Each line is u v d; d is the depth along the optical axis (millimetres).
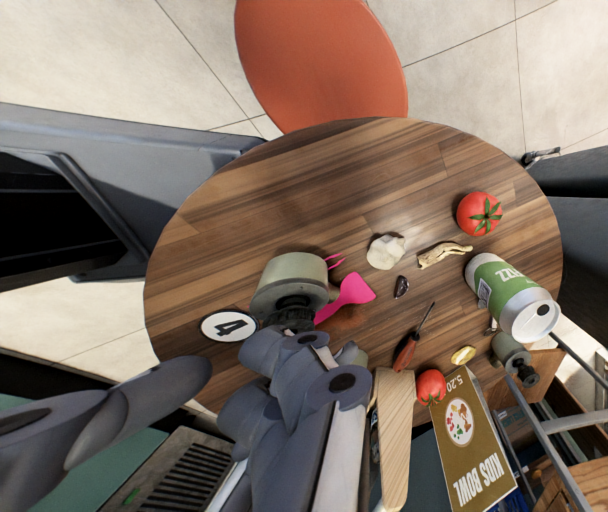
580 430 1333
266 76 348
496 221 204
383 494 190
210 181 164
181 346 209
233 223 178
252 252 191
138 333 859
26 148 450
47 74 583
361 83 382
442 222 231
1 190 405
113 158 474
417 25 700
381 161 188
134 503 863
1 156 427
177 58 607
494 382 404
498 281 194
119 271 554
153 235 539
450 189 217
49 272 441
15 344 788
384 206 205
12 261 406
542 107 921
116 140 466
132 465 867
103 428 55
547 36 819
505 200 242
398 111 412
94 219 485
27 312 759
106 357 868
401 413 254
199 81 629
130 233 524
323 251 207
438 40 729
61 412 52
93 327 816
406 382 295
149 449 907
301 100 370
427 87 771
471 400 311
